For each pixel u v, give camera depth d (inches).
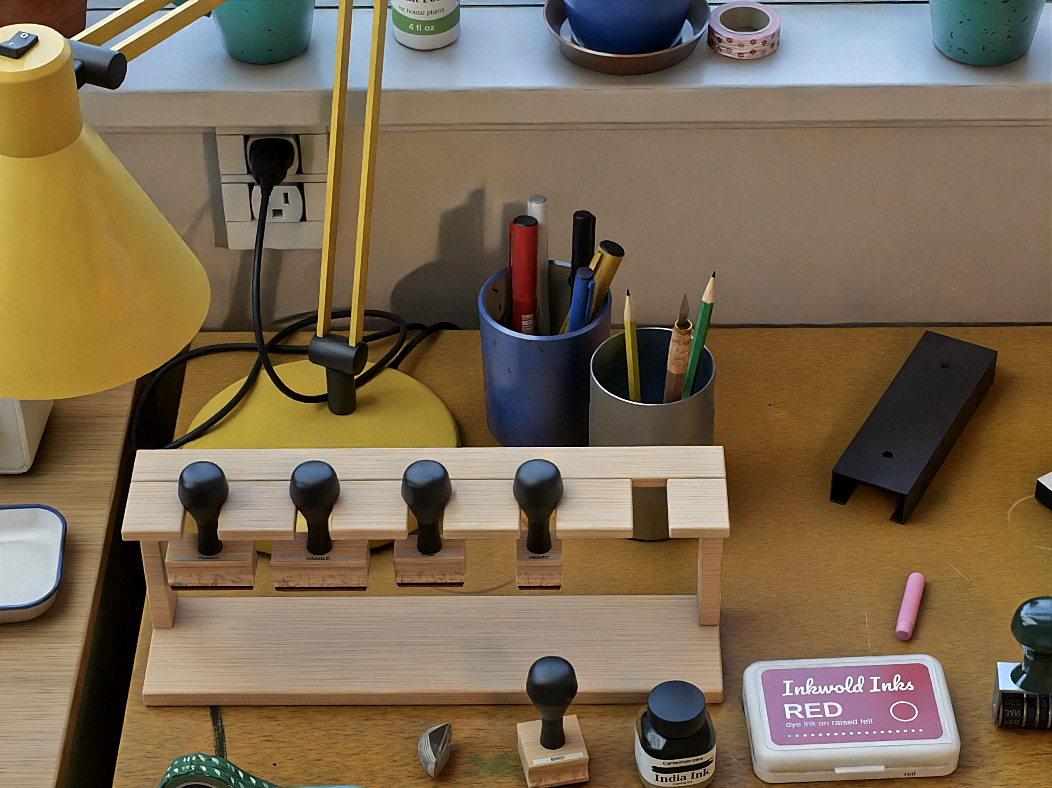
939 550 62.10
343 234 69.18
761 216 68.69
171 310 49.81
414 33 62.68
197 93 61.80
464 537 55.60
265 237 68.00
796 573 61.55
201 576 57.37
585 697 58.12
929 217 68.67
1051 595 60.82
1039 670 56.19
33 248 48.13
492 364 63.71
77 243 48.31
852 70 62.02
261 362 66.79
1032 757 56.85
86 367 48.84
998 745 57.14
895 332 68.74
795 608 60.62
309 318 69.41
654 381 63.00
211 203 68.57
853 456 63.31
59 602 61.16
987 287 70.12
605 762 56.93
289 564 56.95
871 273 69.85
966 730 57.50
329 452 57.50
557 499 55.87
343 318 70.98
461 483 56.62
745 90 61.60
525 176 67.94
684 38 62.89
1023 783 56.26
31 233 48.06
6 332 48.61
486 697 58.15
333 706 58.38
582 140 67.21
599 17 61.15
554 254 69.54
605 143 67.26
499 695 58.10
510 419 64.36
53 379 48.79
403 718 58.06
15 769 57.03
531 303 64.23
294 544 57.37
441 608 60.12
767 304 70.55
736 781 56.43
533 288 64.04
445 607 60.15
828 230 68.96
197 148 67.47
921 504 63.39
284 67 62.51
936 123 66.13
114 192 48.84
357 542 57.39
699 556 59.11
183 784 54.06
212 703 58.34
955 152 67.35
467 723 57.91
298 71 62.36
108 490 64.26
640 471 56.84
